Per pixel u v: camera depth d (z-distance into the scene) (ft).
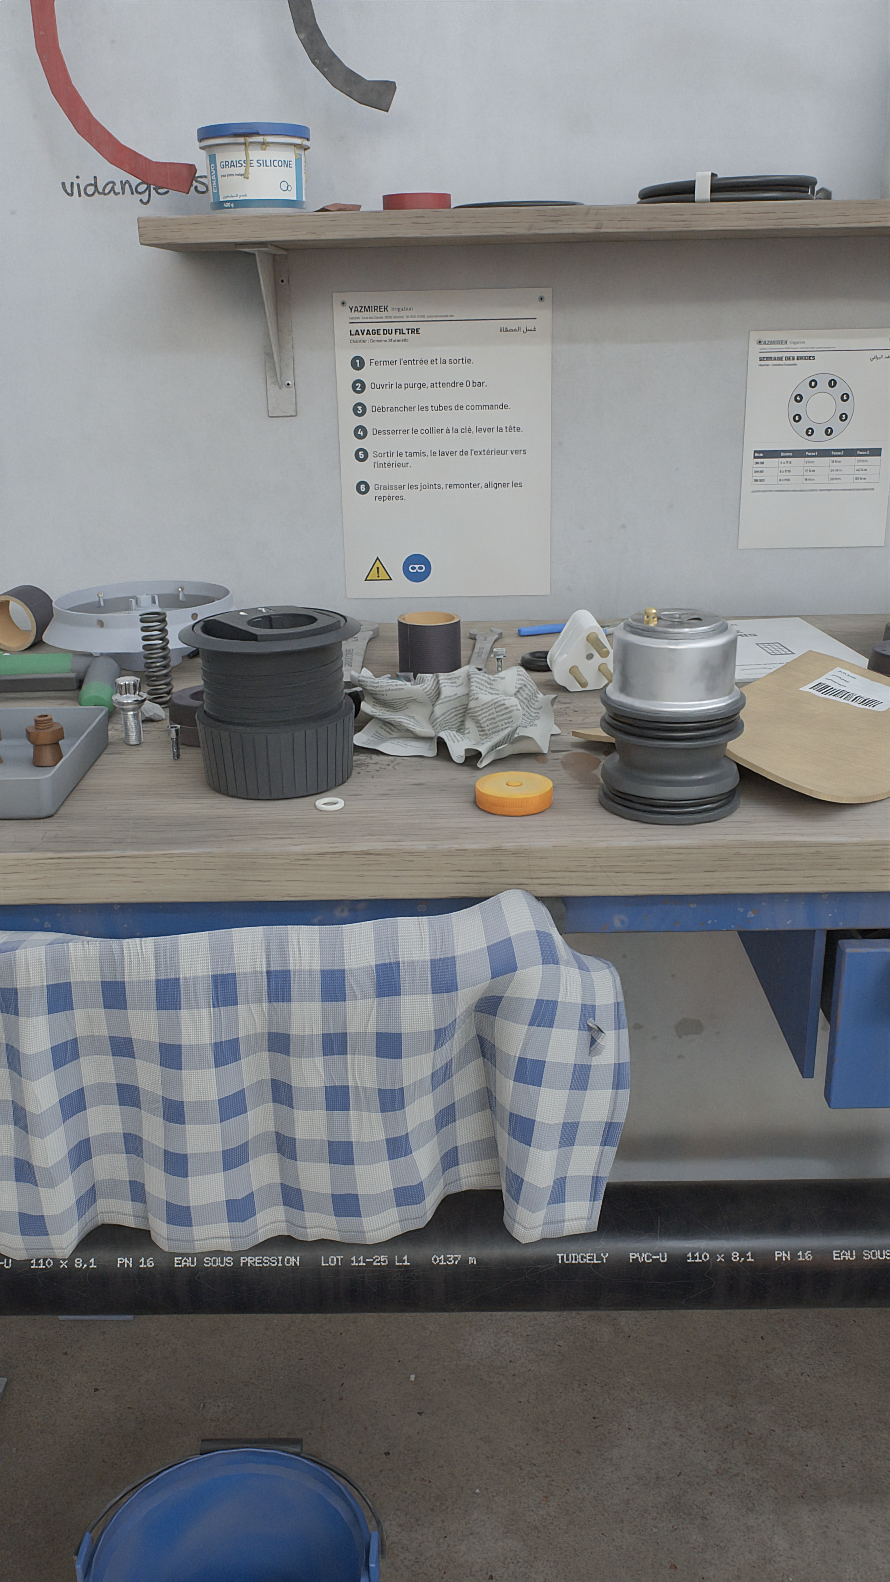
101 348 4.241
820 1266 3.711
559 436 4.319
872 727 3.185
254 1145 2.652
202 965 2.520
